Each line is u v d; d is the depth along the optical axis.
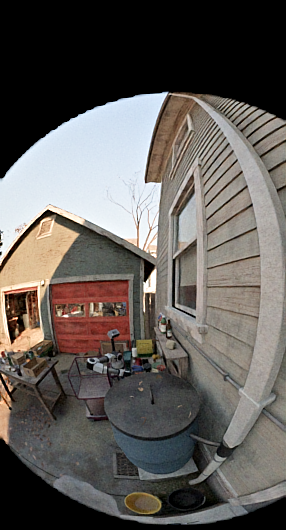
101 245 2.995
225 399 0.603
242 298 0.526
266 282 0.286
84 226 2.750
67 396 1.564
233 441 0.323
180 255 1.536
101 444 0.901
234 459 0.377
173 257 1.709
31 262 2.332
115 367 1.451
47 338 2.808
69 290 3.009
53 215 2.264
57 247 2.595
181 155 1.023
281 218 0.219
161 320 1.599
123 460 0.733
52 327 2.844
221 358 0.678
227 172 0.448
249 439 0.349
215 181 0.565
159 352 2.941
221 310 0.691
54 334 2.911
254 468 0.223
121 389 0.665
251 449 0.313
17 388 0.877
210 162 0.547
